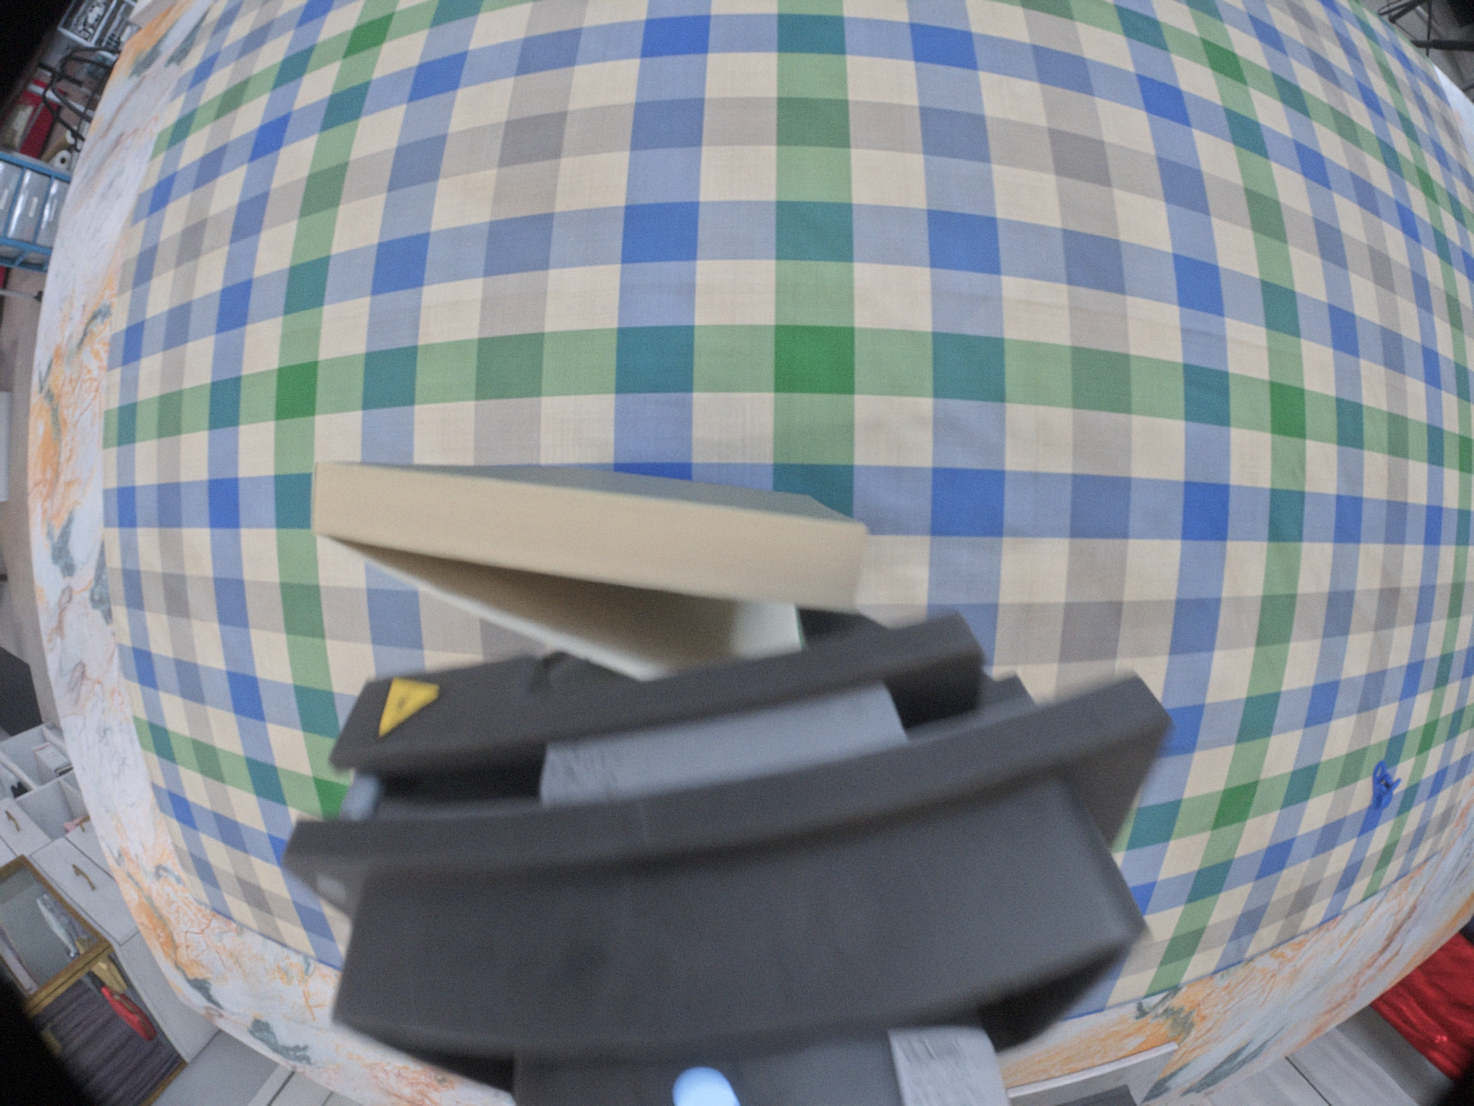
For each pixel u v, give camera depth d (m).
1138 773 0.054
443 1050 0.051
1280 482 0.256
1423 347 0.243
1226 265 0.244
